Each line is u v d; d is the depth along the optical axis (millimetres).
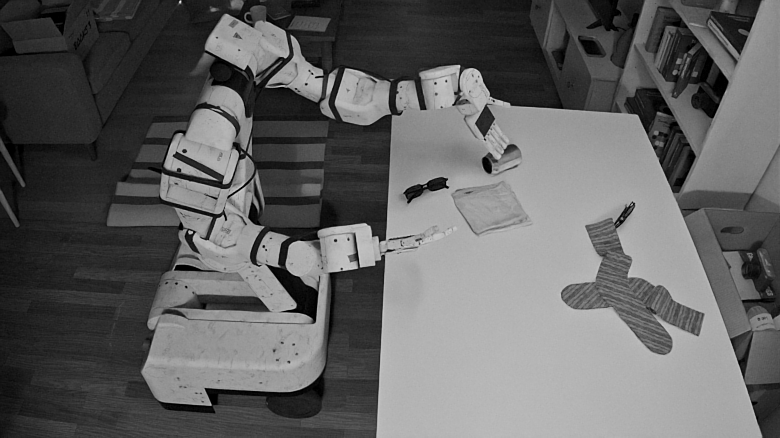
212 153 1140
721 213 1784
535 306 1396
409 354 1298
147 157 2883
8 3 2540
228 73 1208
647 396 1220
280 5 3154
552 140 1857
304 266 1280
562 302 1405
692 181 1957
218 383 1742
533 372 1267
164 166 1113
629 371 1266
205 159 1129
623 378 1254
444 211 1619
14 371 2002
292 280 1792
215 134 1161
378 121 3140
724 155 1868
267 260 1331
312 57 3304
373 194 2739
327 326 1895
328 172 2841
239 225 1382
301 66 1521
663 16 2251
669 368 1269
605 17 2945
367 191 2753
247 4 3189
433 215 1607
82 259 2411
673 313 1372
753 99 1700
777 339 1440
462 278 1454
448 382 1249
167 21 3952
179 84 3374
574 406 1207
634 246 1539
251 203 1628
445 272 1467
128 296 2284
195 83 3382
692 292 1427
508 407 1207
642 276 1465
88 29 2811
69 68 2453
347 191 2750
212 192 1156
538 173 1741
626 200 1667
